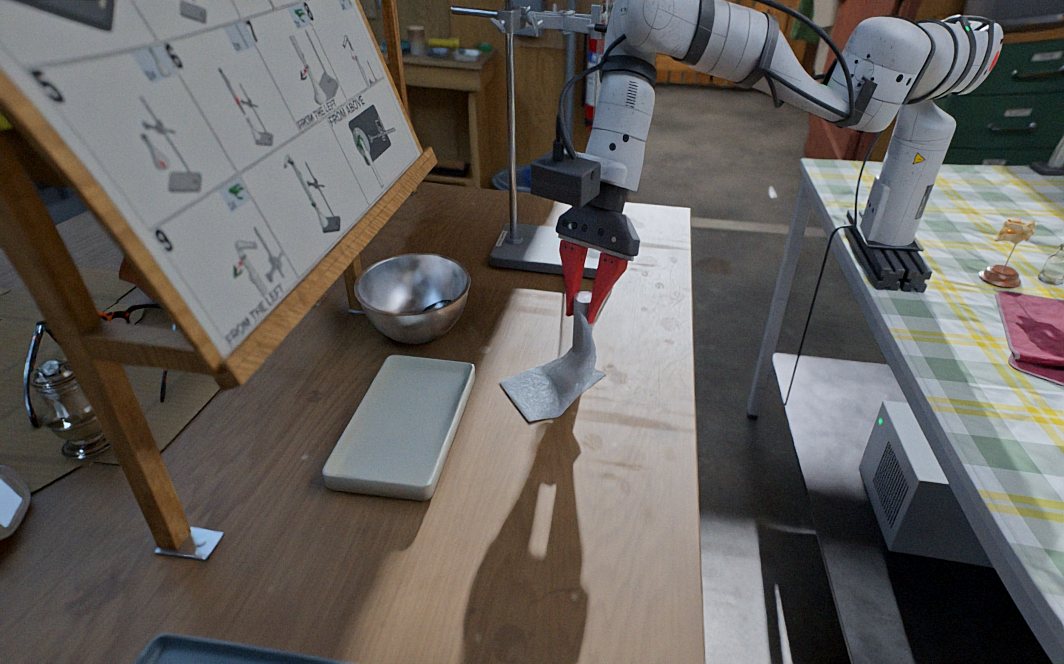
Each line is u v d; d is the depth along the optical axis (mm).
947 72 893
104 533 620
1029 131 2470
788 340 2514
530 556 602
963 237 1361
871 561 1426
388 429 729
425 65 2869
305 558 598
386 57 2866
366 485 648
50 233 453
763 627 1553
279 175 557
